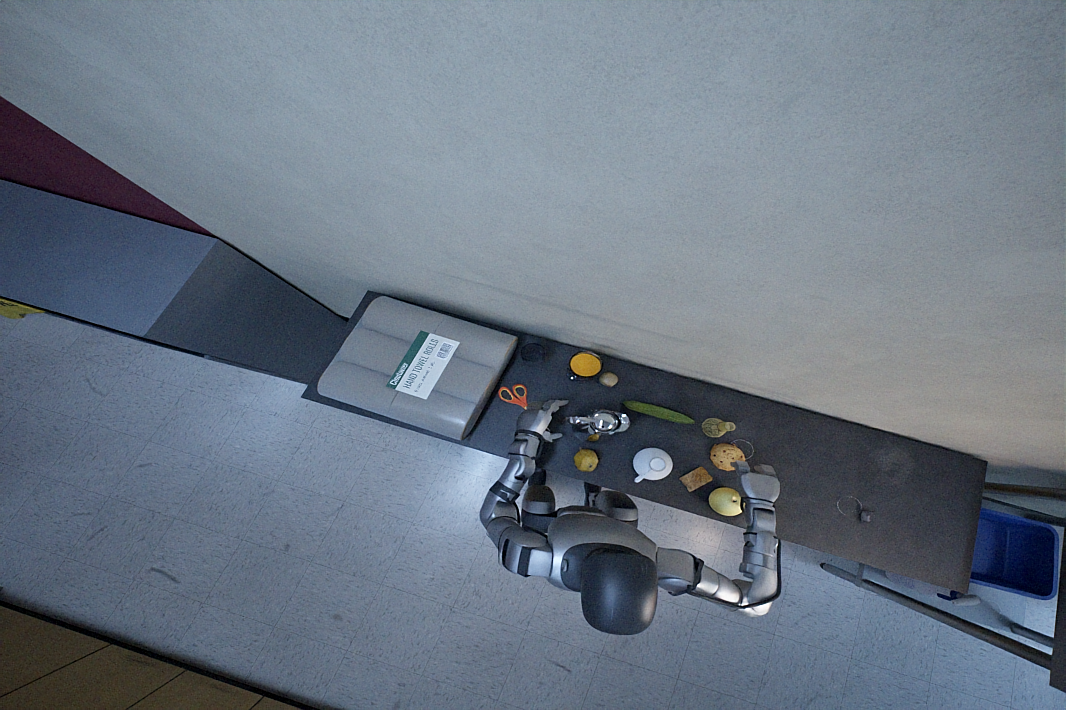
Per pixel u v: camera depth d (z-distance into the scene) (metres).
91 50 0.543
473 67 0.399
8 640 1.500
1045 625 1.792
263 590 1.776
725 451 1.189
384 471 1.918
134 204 1.176
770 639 1.759
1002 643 1.118
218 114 0.605
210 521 1.847
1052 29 0.253
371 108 0.498
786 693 1.707
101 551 1.806
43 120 0.798
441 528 1.855
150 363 2.037
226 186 0.859
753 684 1.714
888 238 0.464
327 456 1.932
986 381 0.739
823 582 1.823
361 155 0.603
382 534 1.844
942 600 1.588
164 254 1.221
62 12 0.488
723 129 0.388
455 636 1.742
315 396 1.233
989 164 0.347
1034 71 0.276
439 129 0.500
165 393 1.998
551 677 1.708
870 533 1.156
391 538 1.841
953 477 1.201
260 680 1.687
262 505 1.869
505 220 0.668
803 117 0.354
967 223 0.413
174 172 0.865
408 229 0.809
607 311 0.936
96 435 1.939
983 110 0.308
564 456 1.198
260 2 0.396
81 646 1.568
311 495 1.884
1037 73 0.277
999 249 0.434
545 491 1.326
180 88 0.569
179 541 1.822
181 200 1.026
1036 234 0.403
